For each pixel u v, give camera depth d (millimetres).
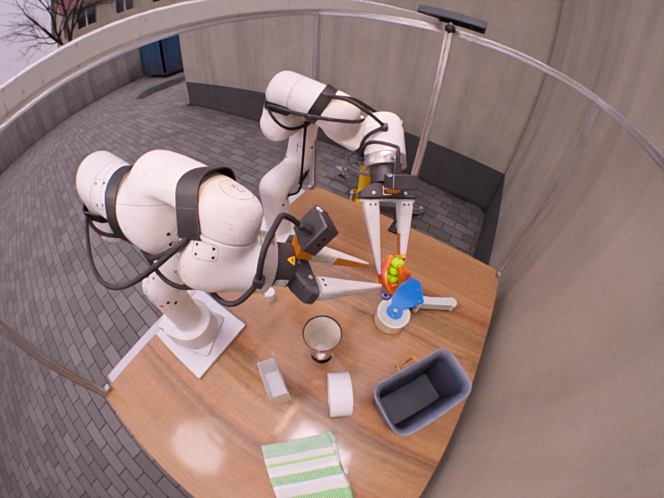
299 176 753
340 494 435
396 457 509
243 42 2646
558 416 275
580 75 635
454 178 2445
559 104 919
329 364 669
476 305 801
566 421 247
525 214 1064
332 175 2160
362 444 533
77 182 249
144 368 598
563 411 271
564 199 658
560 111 889
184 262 249
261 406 582
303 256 327
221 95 3477
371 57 2097
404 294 757
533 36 1199
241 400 586
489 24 1351
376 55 2060
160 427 500
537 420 325
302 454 502
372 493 446
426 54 1822
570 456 183
